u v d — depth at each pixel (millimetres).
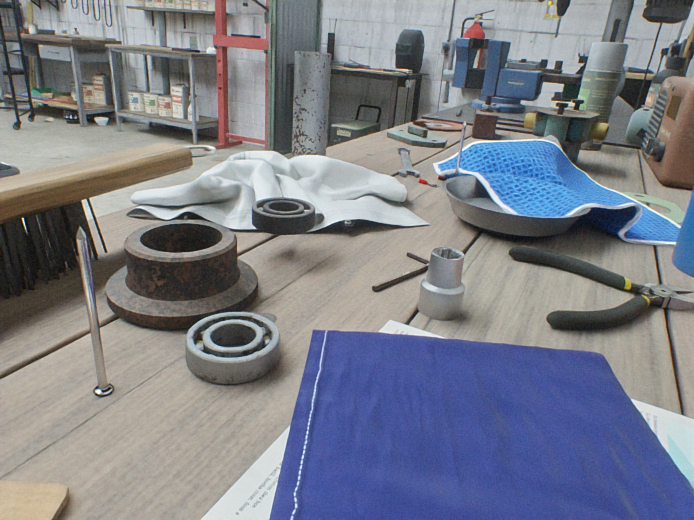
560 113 776
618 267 453
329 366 280
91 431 229
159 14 5108
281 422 243
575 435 242
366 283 388
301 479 208
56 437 225
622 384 291
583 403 264
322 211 498
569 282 416
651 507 206
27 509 186
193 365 268
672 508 205
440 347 301
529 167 659
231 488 205
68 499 196
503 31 3748
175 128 5527
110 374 267
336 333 309
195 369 268
